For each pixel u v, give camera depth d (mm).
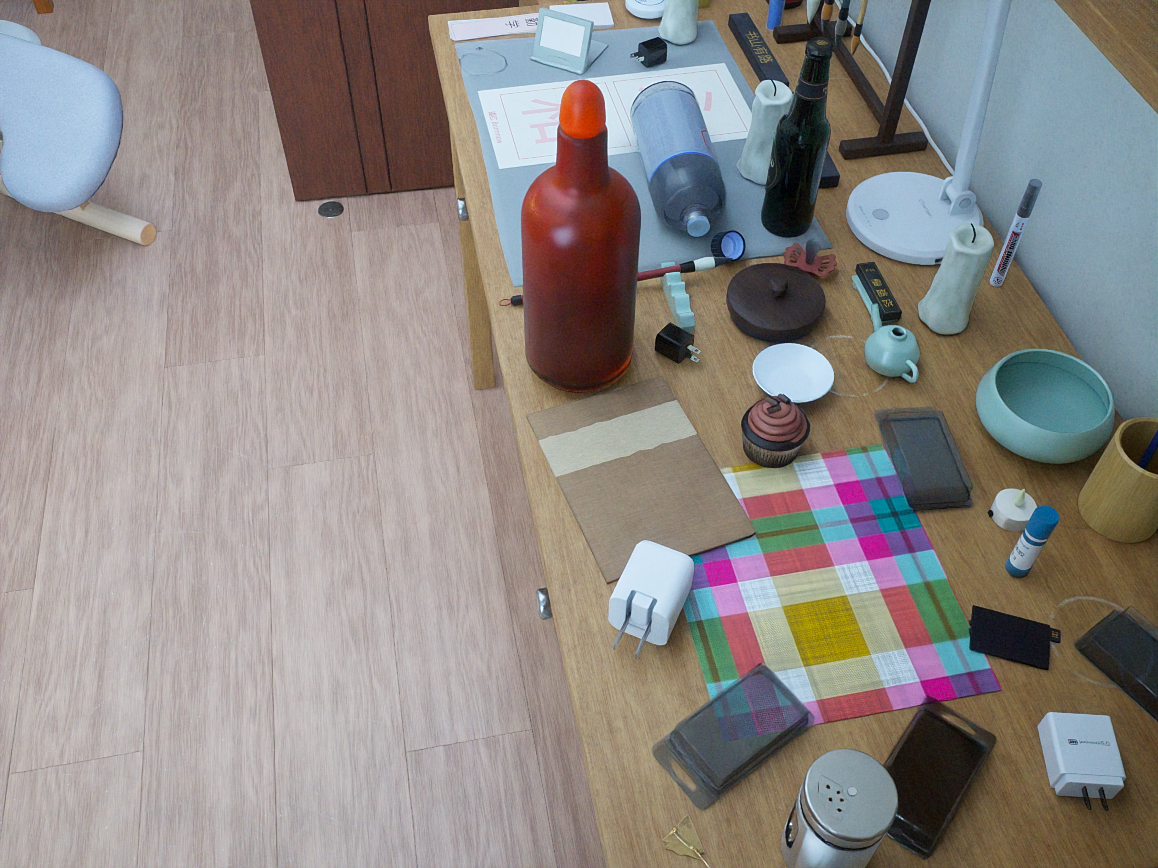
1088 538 1021
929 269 1257
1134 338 1113
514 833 1591
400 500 1968
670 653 941
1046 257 1244
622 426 1097
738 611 967
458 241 2419
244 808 1610
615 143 1400
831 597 977
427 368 2175
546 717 1706
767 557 1003
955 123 1399
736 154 1388
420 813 1608
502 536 1921
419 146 2436
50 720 1695
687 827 845
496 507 1961
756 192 1340
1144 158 1060
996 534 1023
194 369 2167
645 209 1317
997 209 1331
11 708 1707
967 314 1178
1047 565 1002
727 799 860
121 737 1678
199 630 1797
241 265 2362
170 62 2859
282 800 1618
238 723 1695
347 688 1734
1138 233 1084
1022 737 895
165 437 2056
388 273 2351
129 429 2068
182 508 1953
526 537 1920
